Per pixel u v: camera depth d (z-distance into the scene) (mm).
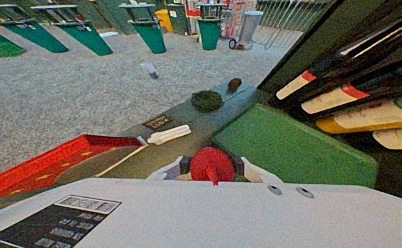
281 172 197
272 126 265
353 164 206
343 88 187
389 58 180
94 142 144
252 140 240
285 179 190
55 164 120
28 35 2277
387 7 155
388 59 181
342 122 226
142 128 281
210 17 2314
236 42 2635
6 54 2689
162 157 232
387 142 195
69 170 140
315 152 221
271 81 334
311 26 193
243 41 2559
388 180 354
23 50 2835
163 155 235
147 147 248
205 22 2144
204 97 351
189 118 303
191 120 298
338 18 168
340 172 197
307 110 254
